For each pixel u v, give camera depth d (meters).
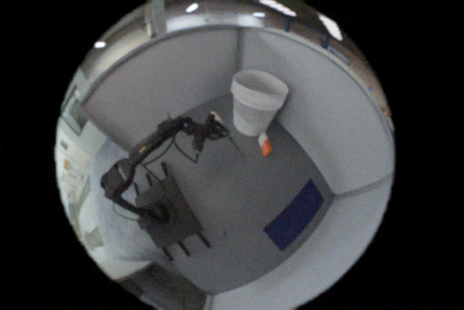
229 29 0.361
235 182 0.583
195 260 0.373
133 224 0.943
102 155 1.464
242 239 0.442
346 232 0.143
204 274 0.322
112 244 0.569
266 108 0.460
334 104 0.293
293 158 0.636
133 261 0.550
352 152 0.278
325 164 0.516
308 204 0.492
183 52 0.403
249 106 0.467
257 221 0.484
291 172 0.595
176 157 0.652
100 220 0.743
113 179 0.163
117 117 0.422
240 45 0.504
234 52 0.566
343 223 0.214
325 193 0.507
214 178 0.594
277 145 0.679
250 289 0.210
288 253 0.363
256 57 0.525
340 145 0.356
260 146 0.677
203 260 0.377
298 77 0.397
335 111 0.307
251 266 0.350
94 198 0.940
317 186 0.539
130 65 0.256
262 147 0.654
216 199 0.544
